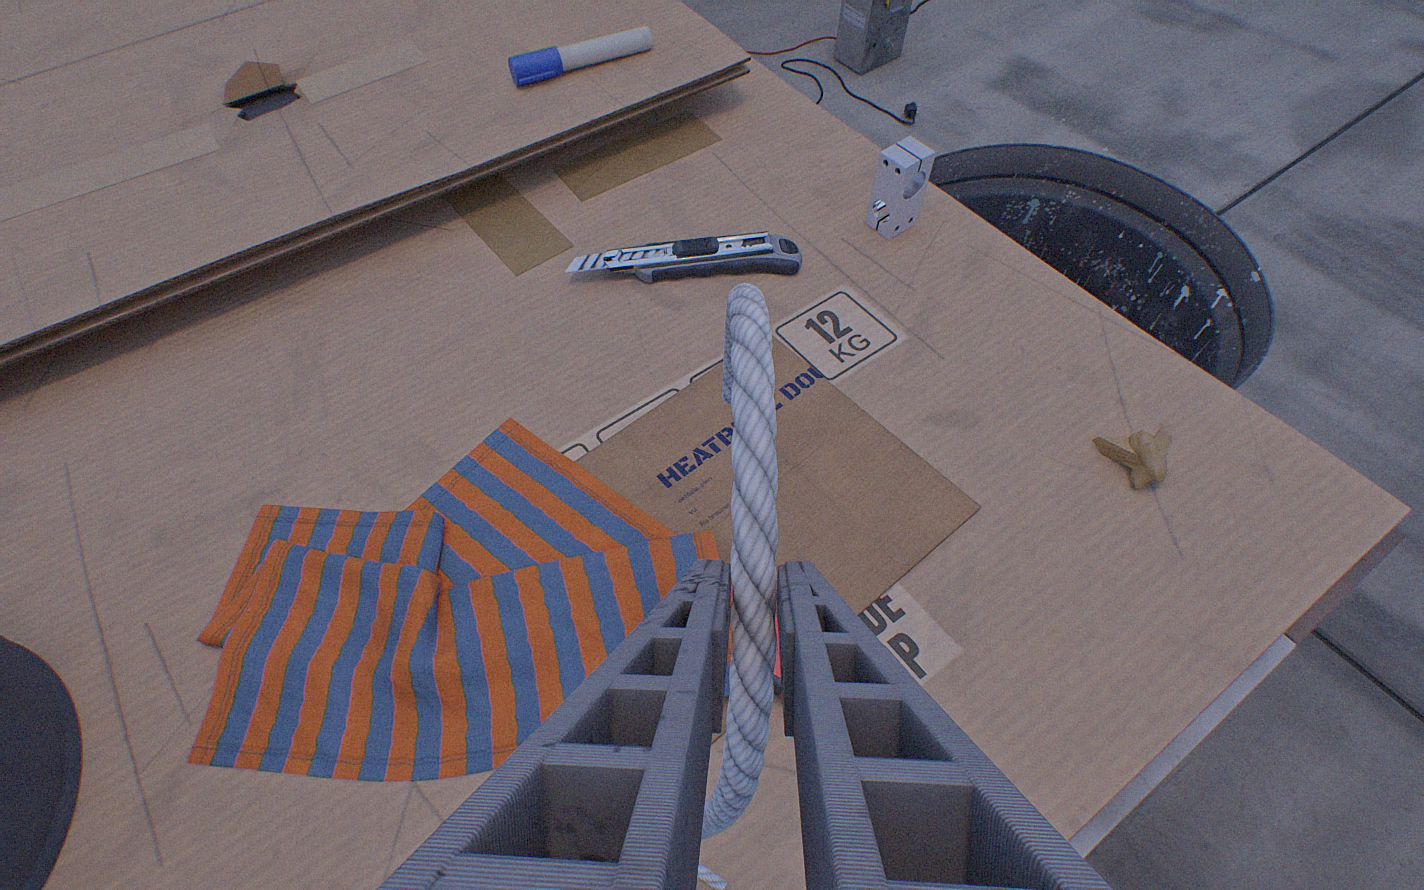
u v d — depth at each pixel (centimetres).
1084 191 120.8
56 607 51.0
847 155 73.9
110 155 69.5
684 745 5.5
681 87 72.4
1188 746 45.9
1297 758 126.2
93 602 51.1
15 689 42.2
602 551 50.4
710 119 77.9
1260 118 218.3
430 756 44.8
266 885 41.6
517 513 53.1
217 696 47.1
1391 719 129.0
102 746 46.0
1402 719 128.9
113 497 55.6
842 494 53.1
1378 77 226.8
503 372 60.7
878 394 58.2
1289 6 249.4
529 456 56.1
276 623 49.4
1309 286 182.7
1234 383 96.6
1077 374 58.5
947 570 50.2
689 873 5.5
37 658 48.3
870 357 60.2
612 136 76.9
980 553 50.7
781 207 70.2
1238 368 100.5
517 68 71.3
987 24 250.1
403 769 44.5
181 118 72.3
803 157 74.0
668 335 62.2
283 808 43.7
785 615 8.7
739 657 10.5
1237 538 50.6
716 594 9.4
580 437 57.0
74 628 50.1
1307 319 177.2
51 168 68.8
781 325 62.3
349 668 47.3
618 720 6.6
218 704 46.9
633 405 58.4
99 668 48.6
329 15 81.8
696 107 79.1
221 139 70.3
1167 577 49.3
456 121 70.5
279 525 53.7
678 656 7.3
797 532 51.6
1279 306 179.6
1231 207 199.9
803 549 50.9
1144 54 237.6
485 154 67.6
